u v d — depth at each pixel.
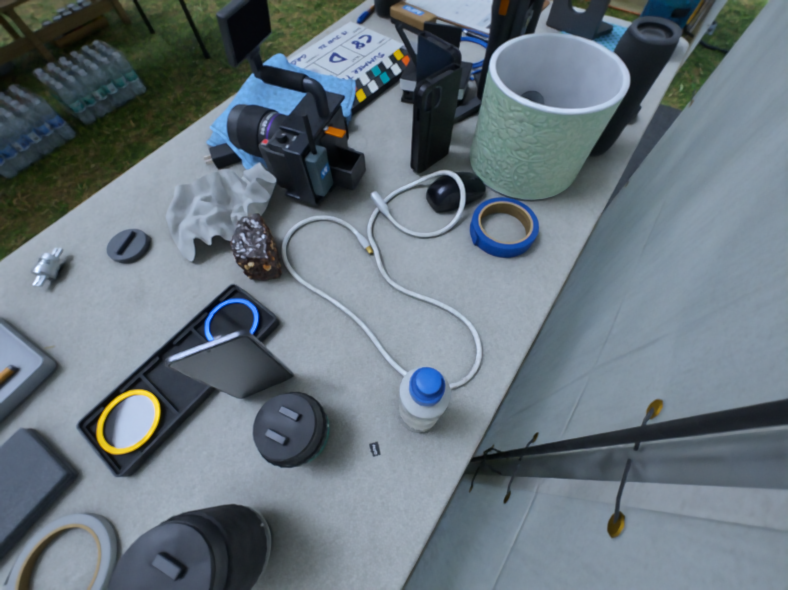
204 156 0.652
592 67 0.525
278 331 0.484
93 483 0.402
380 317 0.490
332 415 0.430
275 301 0.506
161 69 2.083
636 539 0.231
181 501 0.391
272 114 0.544
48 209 1.568
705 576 0.174
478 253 0.536
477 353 0.456
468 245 0.543
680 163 0.686
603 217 1.271
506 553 0.409
